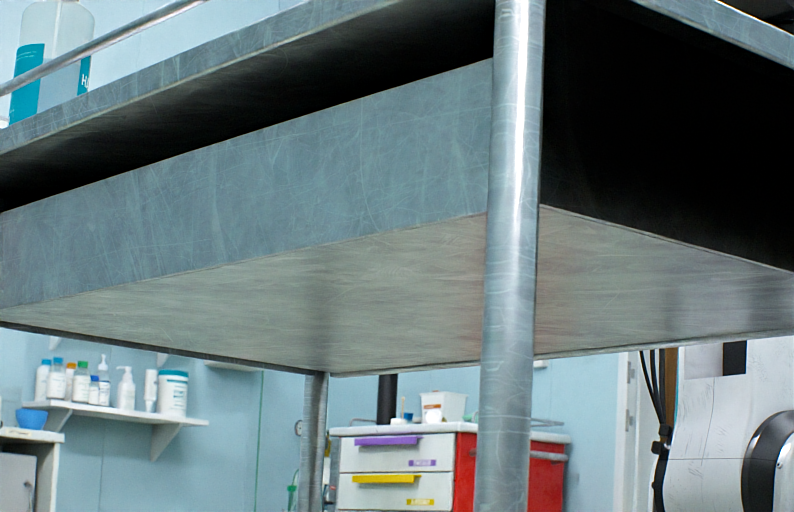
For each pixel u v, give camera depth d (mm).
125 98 1034
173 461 5448
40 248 1207
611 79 808
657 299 1033
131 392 5232
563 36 787
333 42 889
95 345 5300
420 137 857
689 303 1042
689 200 838
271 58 924
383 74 944
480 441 705
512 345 707
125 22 5529
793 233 899
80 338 1378
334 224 905
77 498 5180
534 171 727
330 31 871
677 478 1455
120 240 1105
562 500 4873
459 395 5138
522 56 735
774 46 872
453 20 842
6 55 5199
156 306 1182
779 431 1399
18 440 4741
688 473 1444
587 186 785
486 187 807
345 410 5819
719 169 859
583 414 4868
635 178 810
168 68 995
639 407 4744
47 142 1145
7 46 5205
